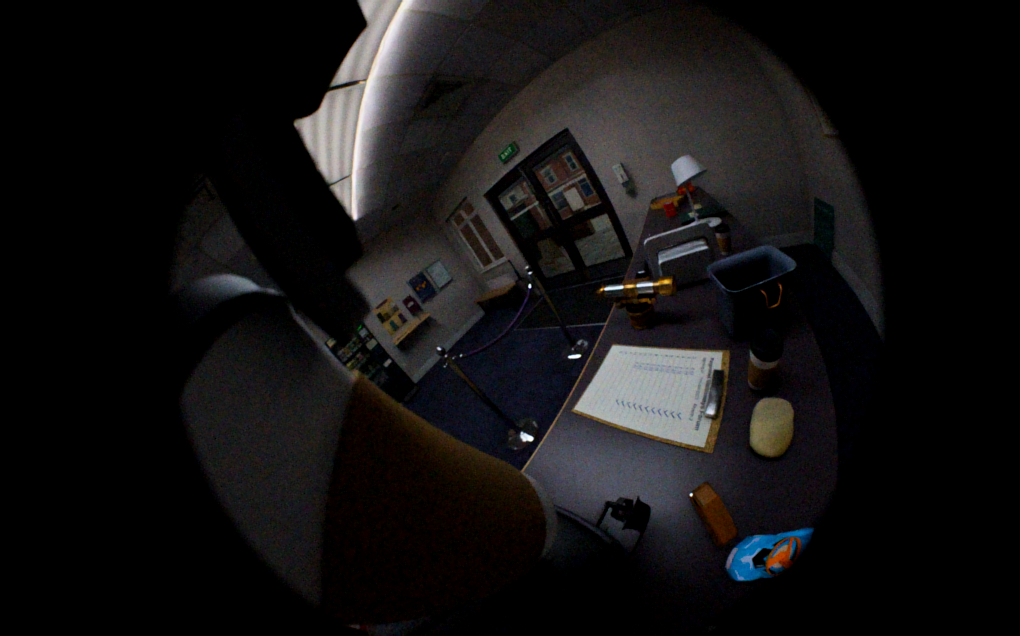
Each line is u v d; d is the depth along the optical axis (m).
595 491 0.259
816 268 0.511
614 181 2.019
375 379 2.825
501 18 0.423
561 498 0.276
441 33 0.421
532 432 1.466
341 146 0.921
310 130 0.501
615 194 2.121
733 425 0.191
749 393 0.203
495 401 2.079
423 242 4.196
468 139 2.404
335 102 0.472
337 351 2.747
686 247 0.489
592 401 0.430
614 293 0.544
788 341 0.181
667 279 0.412
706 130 0.970
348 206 1.827
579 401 0.452
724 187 1.234
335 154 0.942
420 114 1.302
